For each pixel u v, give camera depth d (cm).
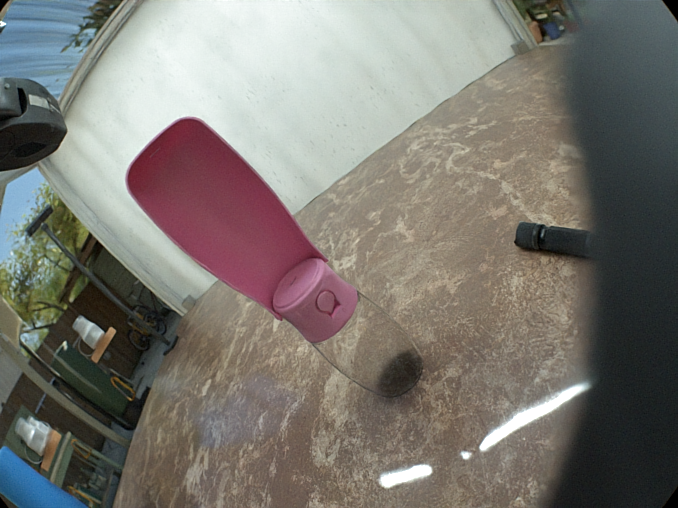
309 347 39.2
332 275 20.6
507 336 21.7
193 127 17.4
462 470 16.3
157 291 96.7
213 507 26.5
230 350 54.7
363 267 44.3
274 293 21.9
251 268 21.9
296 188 86.3
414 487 17.5
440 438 19.4
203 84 69.0
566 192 26.1
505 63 65.8
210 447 36.3
